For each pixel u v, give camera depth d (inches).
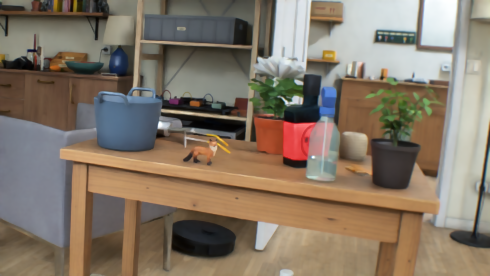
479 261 101.75
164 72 150.96
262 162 51.19
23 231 79.77
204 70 146.04
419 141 180.85
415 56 193.40
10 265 92.23
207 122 137.41
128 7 153.65
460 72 119.08
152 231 114.28
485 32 116.36
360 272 95.92
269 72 56.52
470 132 119.75
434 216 126.31
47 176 73.41
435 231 120.68
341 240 113.18
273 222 45.96
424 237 116.27
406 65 195.07
